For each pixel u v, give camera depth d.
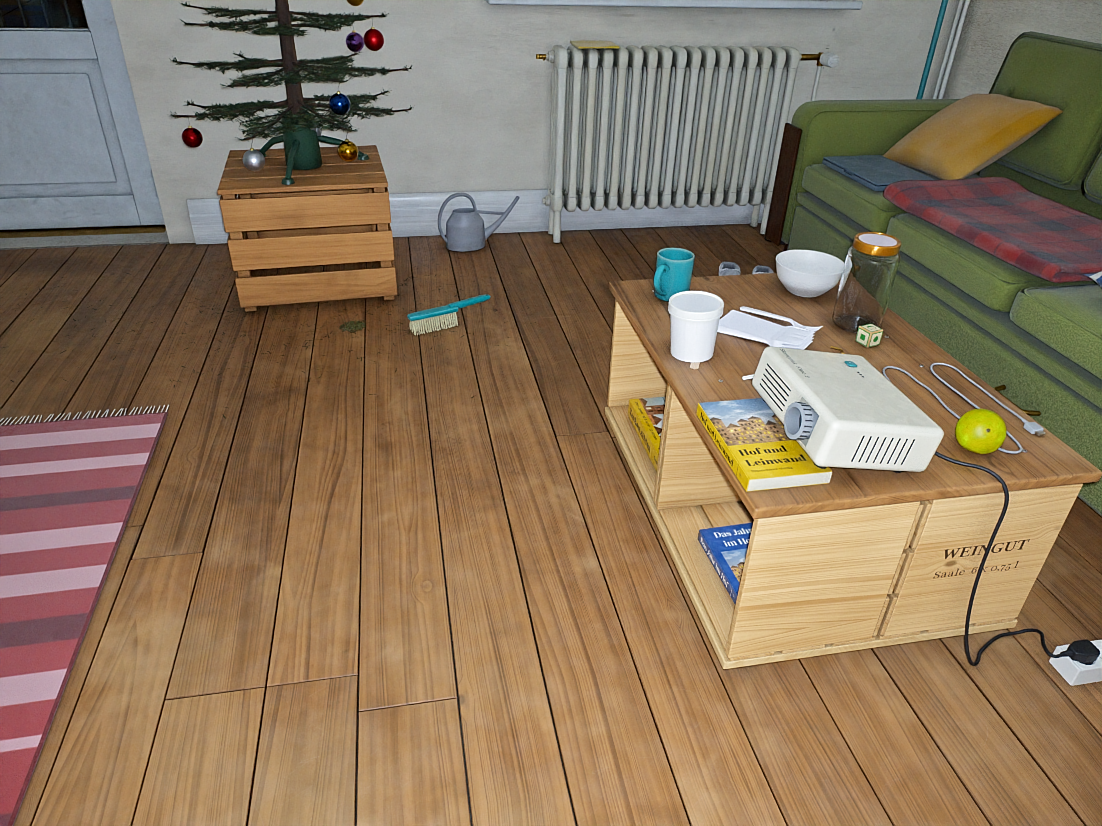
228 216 2.358
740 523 1.563
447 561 1.584
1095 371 1.615
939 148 2.478
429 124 2.979
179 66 2.719
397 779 1.183
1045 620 1.495
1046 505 1.222
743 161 3.176
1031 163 2.485
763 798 1.174
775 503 1.102
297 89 2.422
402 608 1.474
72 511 1.672
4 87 2.817
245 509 1.703
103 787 1.159
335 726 1.256
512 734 1.253
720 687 1.342
